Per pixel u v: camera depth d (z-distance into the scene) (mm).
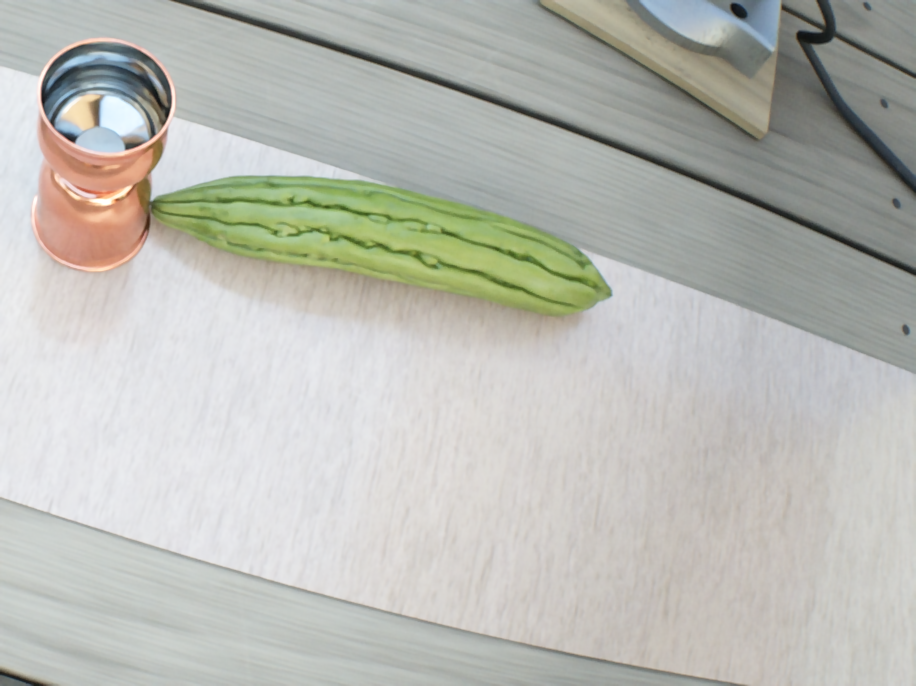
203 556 378
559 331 421
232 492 388
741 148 468
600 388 410
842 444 399
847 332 426
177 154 449
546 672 360
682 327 423
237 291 423
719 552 378
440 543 381
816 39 451
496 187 450
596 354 417
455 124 463
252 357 411
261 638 366
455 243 395
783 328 424
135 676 359
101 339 412
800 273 439
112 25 477
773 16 461
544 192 450
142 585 374
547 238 401
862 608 365
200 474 391
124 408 401
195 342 413
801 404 408
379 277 408
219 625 368
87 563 377
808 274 439
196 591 373
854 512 385
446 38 484
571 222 444
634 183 455
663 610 368
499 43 485
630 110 473
